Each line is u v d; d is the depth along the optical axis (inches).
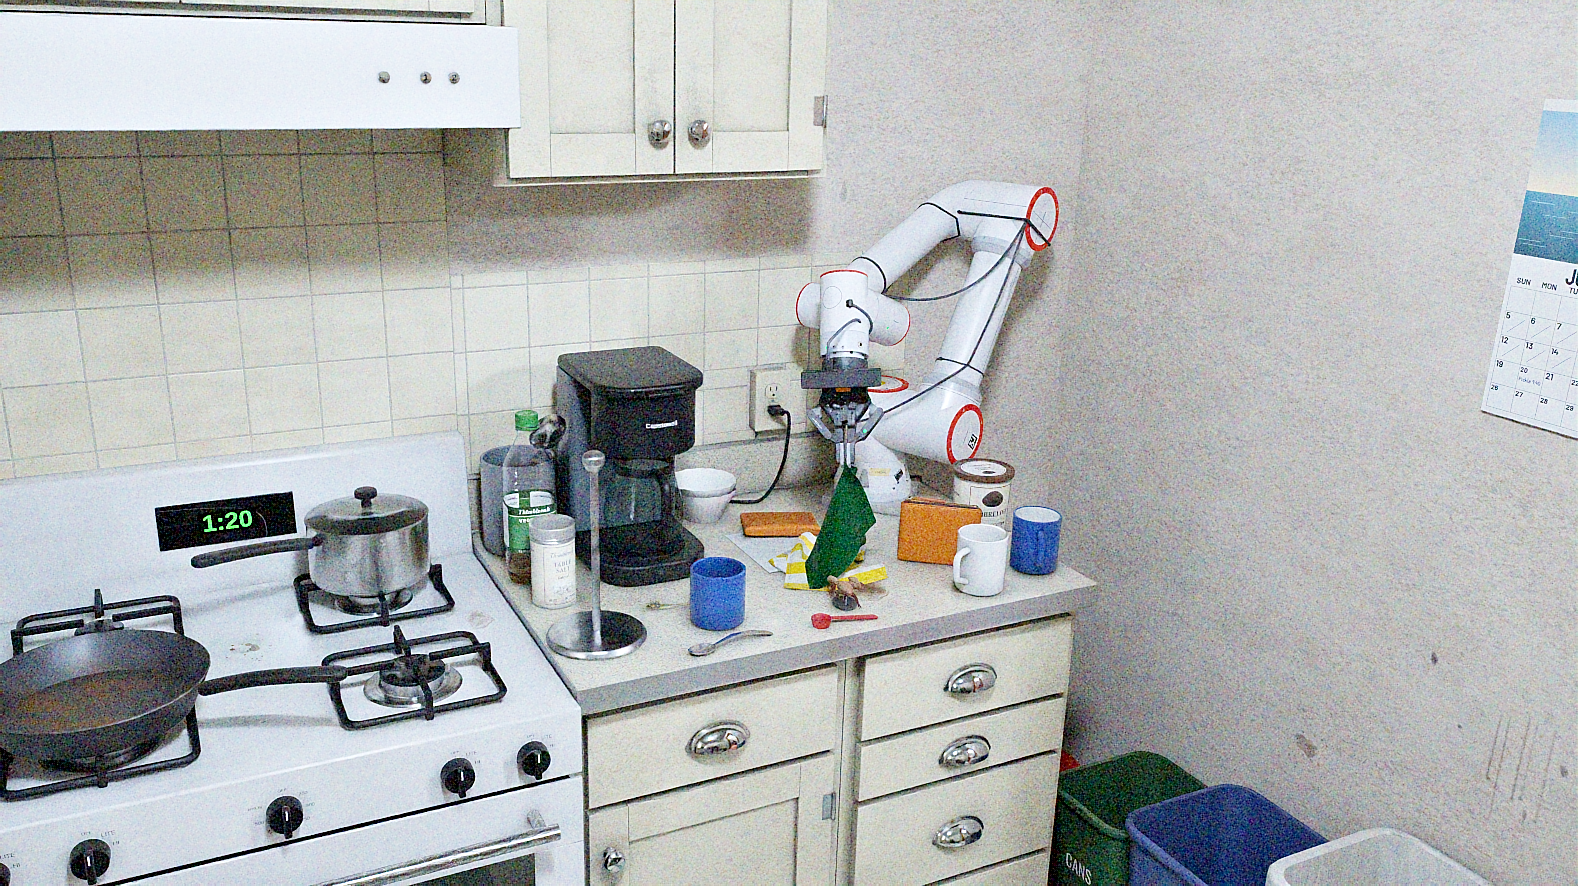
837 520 81.60
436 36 63.11
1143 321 100.79
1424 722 82.21
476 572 84.72
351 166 80.16
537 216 86.45
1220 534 96.07
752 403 97.26
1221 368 94.10
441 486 86.31
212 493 80.02
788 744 78.25
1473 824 79.92
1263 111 88.06
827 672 78.01
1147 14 96.70
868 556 87.86
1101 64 101.74
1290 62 85.62
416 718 67.01
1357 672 86.40
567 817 69.85
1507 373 74.21
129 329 77.21
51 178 73.22
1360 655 86.02
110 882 59.96
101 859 58.55
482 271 85.84
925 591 82.67
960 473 88.52
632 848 75.64
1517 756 76.77
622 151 74.66
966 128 99.50
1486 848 79.32
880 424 93.87
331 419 84.03
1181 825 93.74
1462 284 76.43
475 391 87.82
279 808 61.68
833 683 78.46
